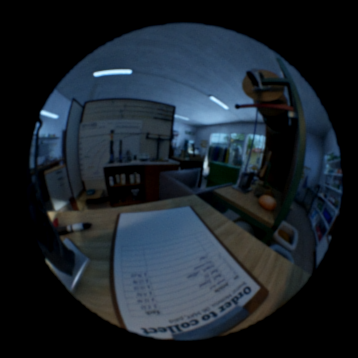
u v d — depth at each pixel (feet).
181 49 1.796
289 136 1.695
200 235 0.600
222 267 0.356
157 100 10.550
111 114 3.504
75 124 2.074
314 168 4.003
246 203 1.246
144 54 1.857
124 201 4.726
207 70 3.978
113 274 0.225
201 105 11.486
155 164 4.712
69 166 2.305
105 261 0.277
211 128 21.312
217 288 0.237
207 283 0.272
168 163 5.065
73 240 0.255
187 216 0.795
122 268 0.279
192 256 0.437
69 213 0.426
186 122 22.126
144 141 5.252
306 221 3.015
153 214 0.762
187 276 0.315
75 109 1.523
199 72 4.426
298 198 6.879
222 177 4.688
